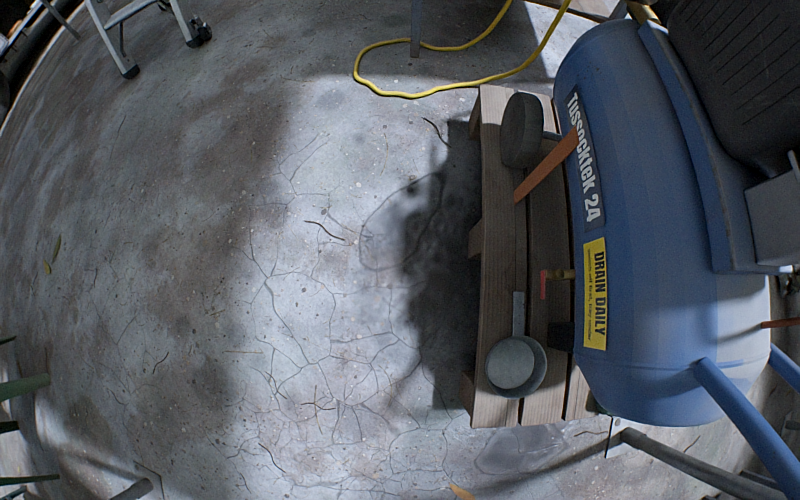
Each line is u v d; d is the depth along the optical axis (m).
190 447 0.521
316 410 0.569
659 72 0.196
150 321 0.602
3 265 0.606
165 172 0.711
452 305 0.632
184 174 0.709
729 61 0.110
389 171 0.708
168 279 0.633
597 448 0.534
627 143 0.236
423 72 0.792
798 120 0.067
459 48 0.759
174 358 0.582
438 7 0.885
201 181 0.702
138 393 0.547
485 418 0.443
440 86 0.760
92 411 0.509
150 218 0.675
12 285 0.586
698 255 0.169
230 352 0.595
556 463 0.530
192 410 0.550
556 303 0.494
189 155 0.724
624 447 0.523
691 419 0.151
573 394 0.450
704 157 0.157
